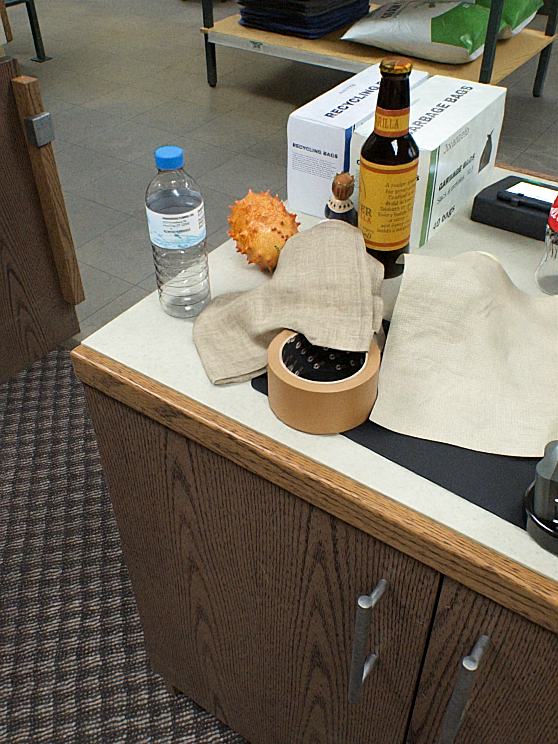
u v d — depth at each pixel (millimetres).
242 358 724
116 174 2770
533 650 574
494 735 676
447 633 631
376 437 642
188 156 2882
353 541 639
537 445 625
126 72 3635
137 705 1235
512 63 2875
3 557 1465
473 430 646
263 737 1040
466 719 689
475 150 921
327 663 796
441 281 699
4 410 1791
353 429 650
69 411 1785
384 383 688
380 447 633
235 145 2954
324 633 763
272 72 3603
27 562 1455
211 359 720
